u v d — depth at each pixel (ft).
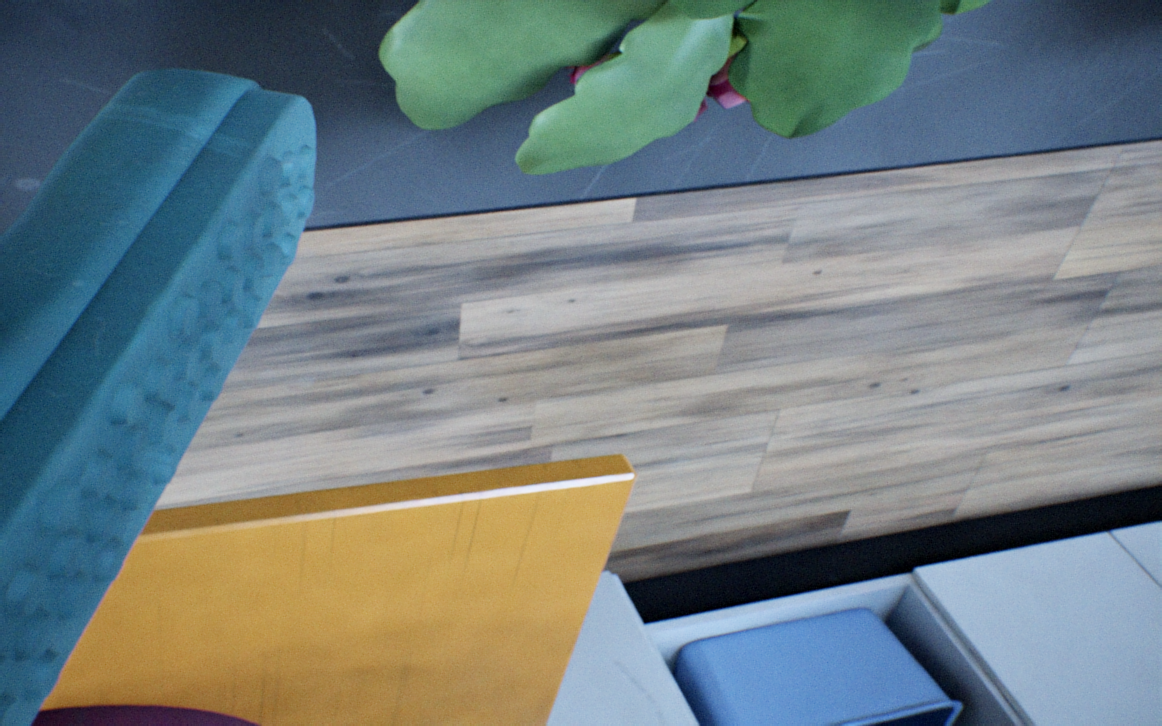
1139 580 6.397
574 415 5.236
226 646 1.336
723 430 5.608
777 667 6.052
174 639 1.300
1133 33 1.076
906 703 5.935
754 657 6.091
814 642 6.184
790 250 4.855
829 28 0.700
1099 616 6.205
